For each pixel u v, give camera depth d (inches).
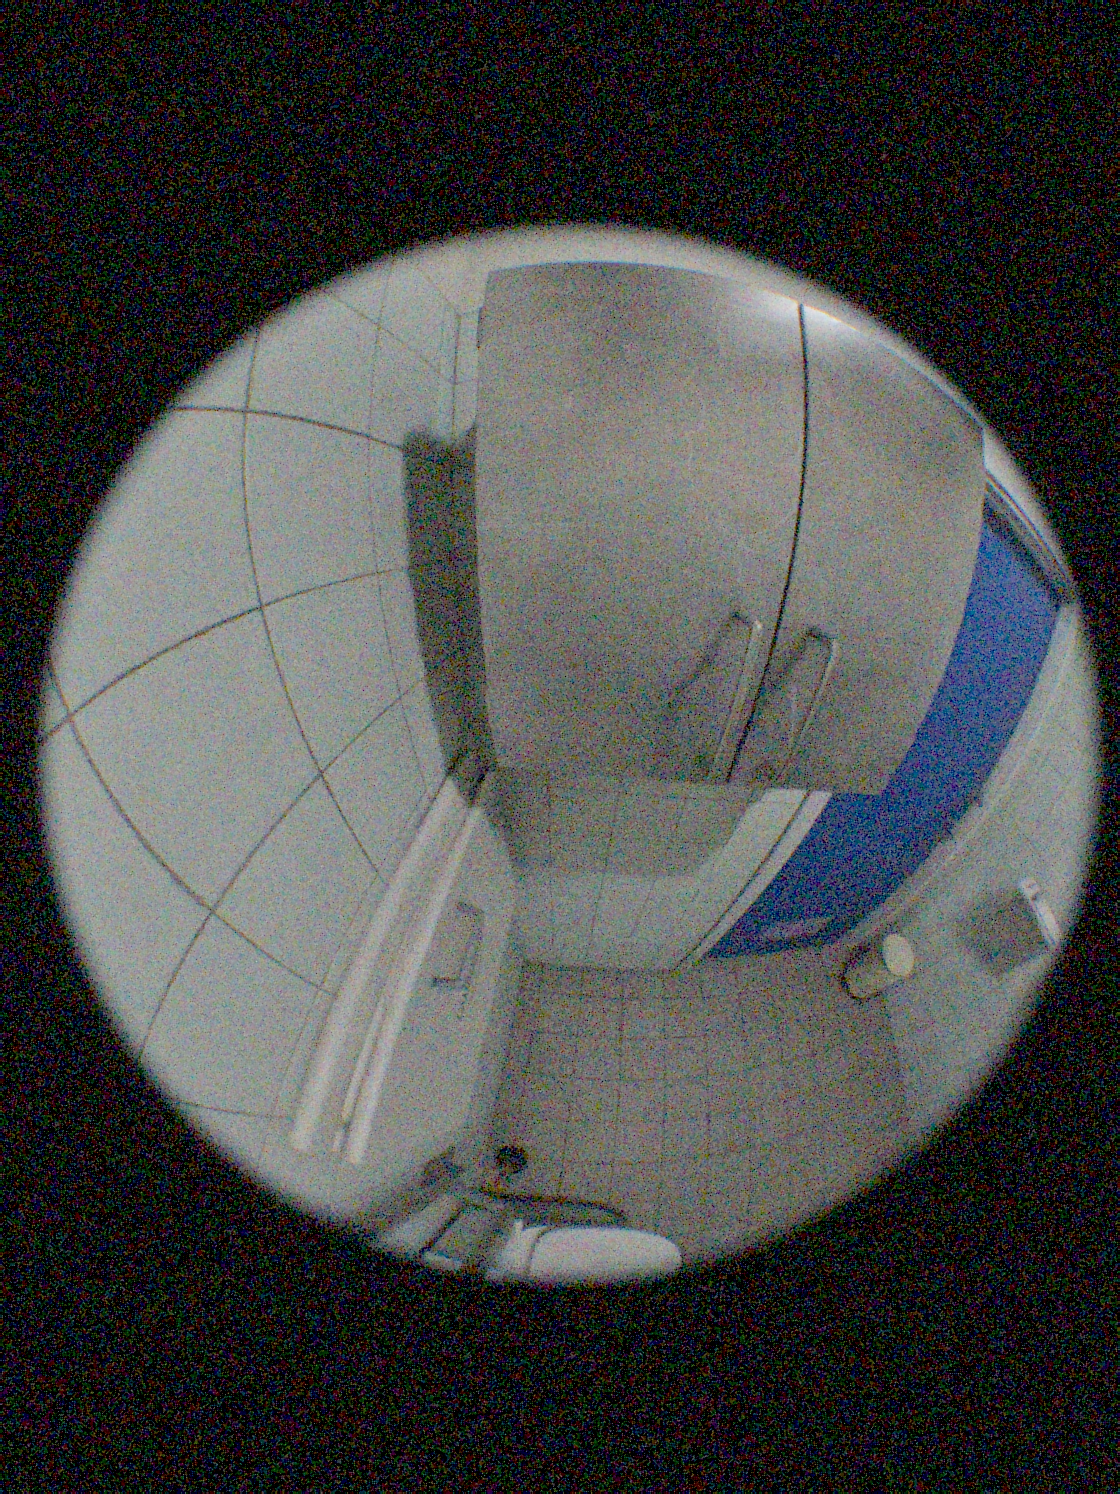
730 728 10.37
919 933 34.97
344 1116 5.31
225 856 5.17
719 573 8.98
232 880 5.31
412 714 15.24
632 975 52.52
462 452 12.87
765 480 6.80
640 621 10.35
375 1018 9.24
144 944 2.14
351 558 8.83
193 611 3.69
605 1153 24.99
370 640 11.08
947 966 24.88
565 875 34.52
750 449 6.28
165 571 2.59
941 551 5.87
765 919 43.33
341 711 10.02
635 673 11.50
